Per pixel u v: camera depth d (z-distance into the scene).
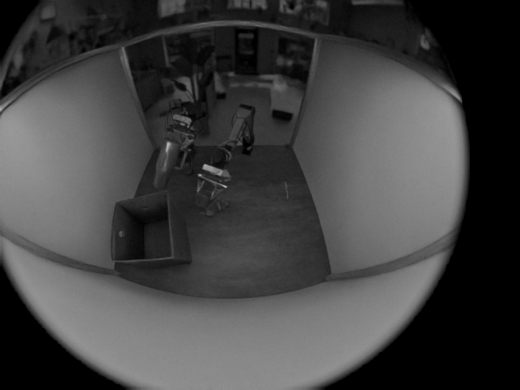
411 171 0.172
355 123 0.427
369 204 0.348
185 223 0.725
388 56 0.160
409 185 0.177
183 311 0.258
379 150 0.311
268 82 4.821
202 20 4.284
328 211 0.619
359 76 0.340
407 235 0.145
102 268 0.402
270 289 0.476
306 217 0.716
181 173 0.975
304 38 4.544
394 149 0.241
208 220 0.744
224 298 0.460
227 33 4.775
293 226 0.690
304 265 0.533
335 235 0.525
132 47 4.434
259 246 0.634
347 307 0.124
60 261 0.199
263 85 4.501
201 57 1.665
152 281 0.495
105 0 1.667
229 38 4.959
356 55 0.312
